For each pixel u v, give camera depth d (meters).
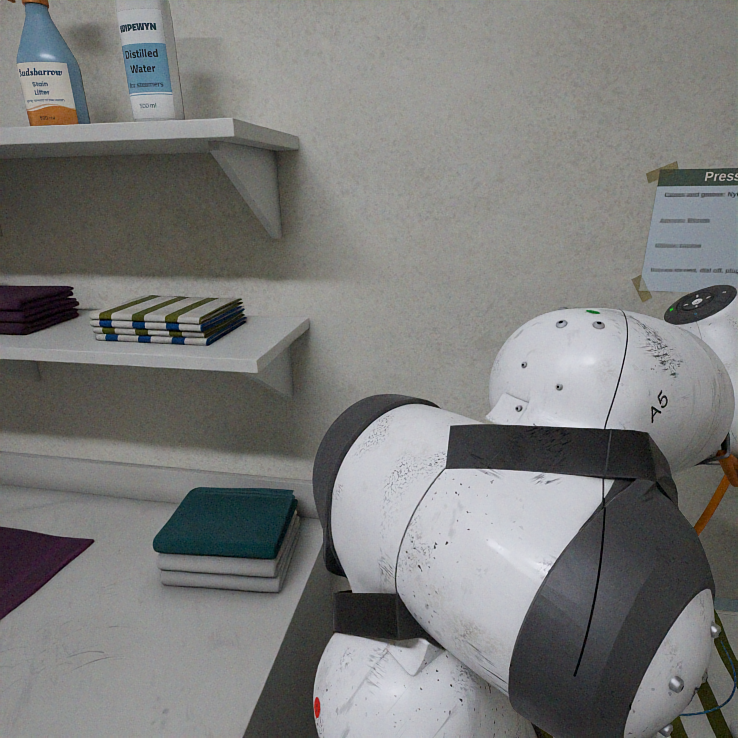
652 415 0.250
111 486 1.202
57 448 1.219
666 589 0.178
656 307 0.851
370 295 0.938
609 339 0.252
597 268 0.847
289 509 0.989
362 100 0.825
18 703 0.727
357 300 0.946
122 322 0.819
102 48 0.873
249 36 0.823
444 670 0.245
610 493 0.208
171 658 0.793
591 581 0.181
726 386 0.307
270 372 0.905
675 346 0.274
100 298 1.049
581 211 0.822
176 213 0.953
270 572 0.890
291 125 0.859
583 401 0.248
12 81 0.924
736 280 0.812
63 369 1.132
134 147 0.767
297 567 0.979
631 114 0.762
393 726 0.231
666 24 0.717
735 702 0.733
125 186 0.953
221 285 0.987
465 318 0.919
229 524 0.940
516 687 0.192
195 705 0.721
